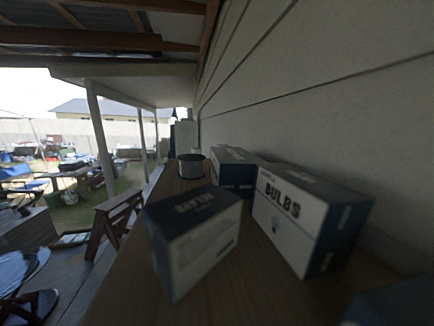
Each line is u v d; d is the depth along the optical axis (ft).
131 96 9.970
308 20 0.742
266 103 1.172
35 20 3.952
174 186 0.918
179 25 3.966
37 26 4.172
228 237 0.431
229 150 1.067
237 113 1.859
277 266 0.423
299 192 0.382
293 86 0.825
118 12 3.788
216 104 3.141
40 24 4.058
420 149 0.387
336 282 0.386
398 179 0.424
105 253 6.577
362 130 0.518
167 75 6.147
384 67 0.462
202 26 3.962
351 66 0.532
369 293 0.223
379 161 0.468
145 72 5.942
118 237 7.479
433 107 0.370
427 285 0.239
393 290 0.229
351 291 0.366
